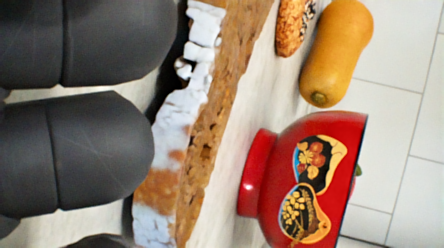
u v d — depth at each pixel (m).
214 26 0.198
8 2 0.077
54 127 0.097
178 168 0.190
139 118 0.104
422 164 0.732
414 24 0.721
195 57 0.198
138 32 0.083
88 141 0.097
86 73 0.084
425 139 0.728
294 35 0.405
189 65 0.198
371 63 0.737
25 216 0.101
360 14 0.612
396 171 0.740
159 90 0.210
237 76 0.261
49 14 0.078
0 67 0.079
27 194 0.096
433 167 0.729
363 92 0.742
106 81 0.087
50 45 0.079
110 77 0.086
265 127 0.460
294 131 0.404
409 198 0.738
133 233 0.219
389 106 0.736
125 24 0.082
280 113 0.523
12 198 0.095
